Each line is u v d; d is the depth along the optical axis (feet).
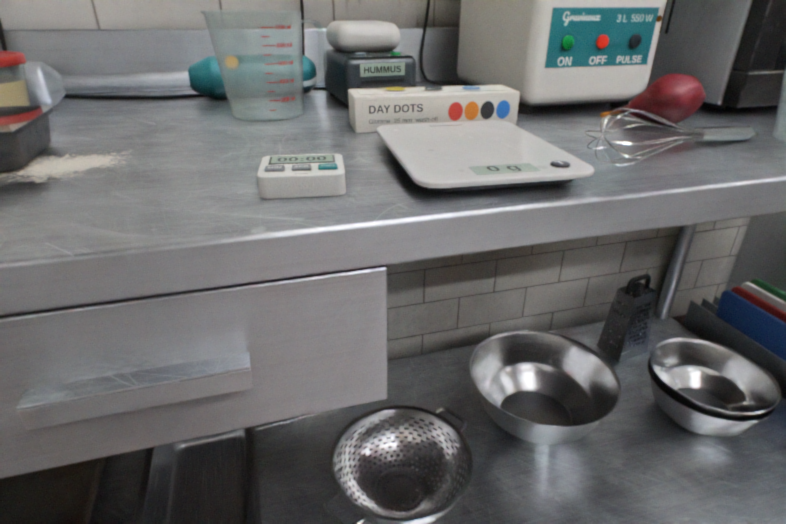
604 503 3.179
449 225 1.349
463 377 4.215
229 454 3.205
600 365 3.781
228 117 2.368
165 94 2.893
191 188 1.496
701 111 2.568
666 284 4.860
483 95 2.155
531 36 2.274
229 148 1.890
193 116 2.380
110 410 1.253
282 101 2.272
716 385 3.937
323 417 3.803
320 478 3.324
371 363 1.509
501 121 2.066
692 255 4.993
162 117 2.354
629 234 4.632
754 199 1.633
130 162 1.721
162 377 1.272
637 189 1.518
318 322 1.389
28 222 1.264
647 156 1.696
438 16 3.293
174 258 1.176
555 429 3.217
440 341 4.564
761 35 2.248
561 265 4.576
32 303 1.131
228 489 2.979
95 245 1.152
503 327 4.709
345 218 1.304
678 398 3.514
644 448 3.569
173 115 2.395
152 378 1.268
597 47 2.342
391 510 3.026
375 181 1.567
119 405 1.254
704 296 5.327
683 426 3.650
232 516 2.826
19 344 1.181
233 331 1.326
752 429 3.738
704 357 4.000
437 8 3.269
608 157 1.676
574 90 2.409
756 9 2.246
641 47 2.406
